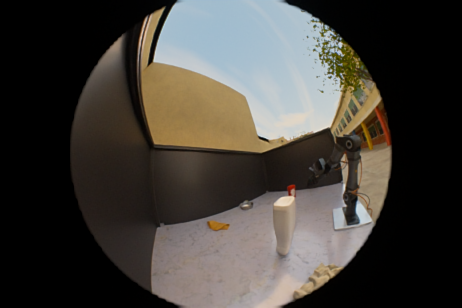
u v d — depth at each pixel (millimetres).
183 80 974
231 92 1653
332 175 585
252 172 1202
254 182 1172
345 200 162
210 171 844
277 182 1192
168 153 648
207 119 1066
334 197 353
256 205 836
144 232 181
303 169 903
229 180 943
